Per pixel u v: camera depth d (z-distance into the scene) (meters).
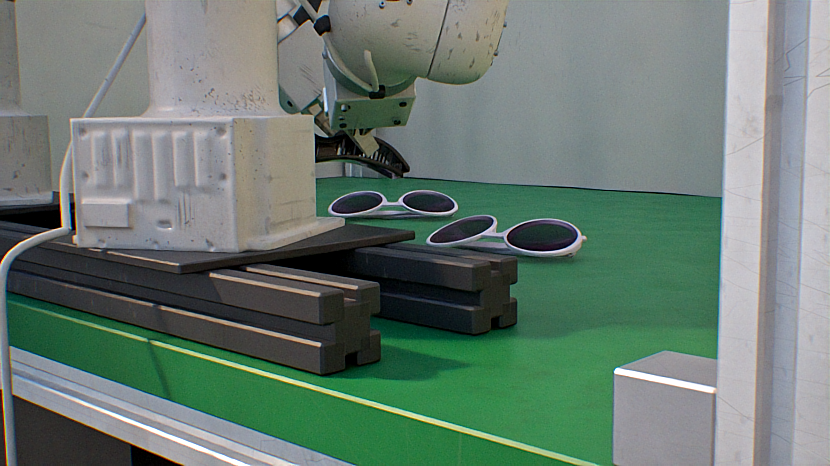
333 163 1.776
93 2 1.419
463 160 1.654
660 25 1.392
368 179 1.711
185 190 0.564
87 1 1.413
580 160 1.505
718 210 1.179
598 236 0.962
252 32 0.605
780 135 0.307
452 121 1.664
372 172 1.731
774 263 0.312
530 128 1.552
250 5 0.602
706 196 1.454
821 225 0.293
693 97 1.364
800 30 0.301
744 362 0.314
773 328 0.315
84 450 2.071
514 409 0.423
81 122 0.577
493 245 0.863
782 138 0.308
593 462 0.360
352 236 0.625
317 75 0.939
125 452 2.139
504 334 0.560
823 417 0.299
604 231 0.998
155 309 0.569
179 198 0.566
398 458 0.426
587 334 0.558
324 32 0.712
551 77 1.523
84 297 0.624
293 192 0.605
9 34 0.868
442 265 0.565
